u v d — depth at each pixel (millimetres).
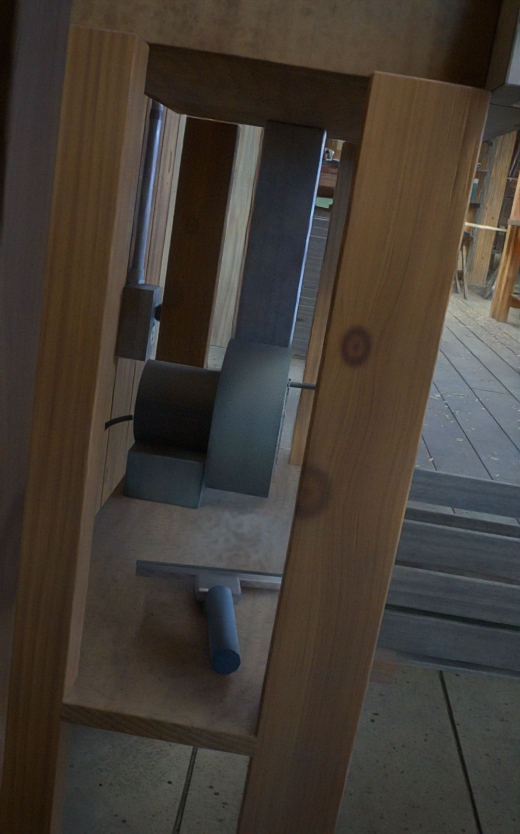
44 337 544
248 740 605
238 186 3577
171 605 771
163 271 1696
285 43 529
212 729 606
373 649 581
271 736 603
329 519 560
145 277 1517
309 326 3787
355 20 523
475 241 9981
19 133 195
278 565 890
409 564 1632
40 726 614
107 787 990
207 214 1149
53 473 566
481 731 1219
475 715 1257
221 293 3692
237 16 527
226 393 949
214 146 1127
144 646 697
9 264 204
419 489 1594
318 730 599
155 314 1375
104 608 746
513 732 1229
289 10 524
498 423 3169
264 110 864
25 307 221
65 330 541
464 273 7889
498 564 1312
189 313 1183
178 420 990
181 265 1168
